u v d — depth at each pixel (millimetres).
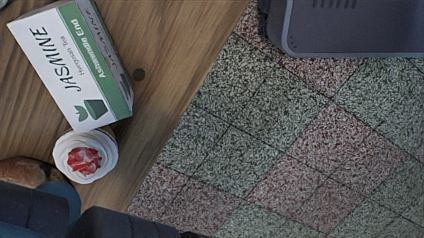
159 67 348
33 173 352
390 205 1693
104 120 292
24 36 245
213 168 1353
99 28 285
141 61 341
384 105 1350
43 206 77
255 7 1049
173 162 1301
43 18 242
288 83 1214
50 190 168
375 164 1518
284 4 792
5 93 332
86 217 94
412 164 1564
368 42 871
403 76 1293
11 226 66
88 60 263
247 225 1569
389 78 1286
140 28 324
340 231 1727
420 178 1627
